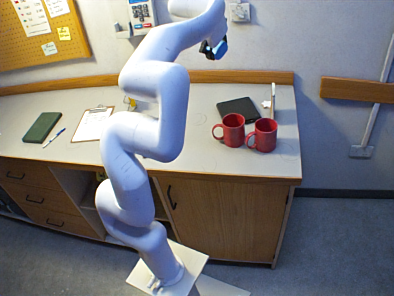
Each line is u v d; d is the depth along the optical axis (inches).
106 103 54.62
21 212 72.96
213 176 39.28
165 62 20.98
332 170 65.45
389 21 37.73
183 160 41.33
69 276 65.65
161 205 55.39
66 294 61.96
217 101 50.05
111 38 51.27
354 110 52.01
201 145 42.97
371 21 38.53
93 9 46.95
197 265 36.93
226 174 38.54
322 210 70.59
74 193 55.72
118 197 24.23
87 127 49.81
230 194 42.64
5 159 49.01
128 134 22.42
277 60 48.59
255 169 38.45
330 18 40.28
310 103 53.53
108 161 22.65
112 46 52.59
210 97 51.15
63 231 70.98
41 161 45.99
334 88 48.82
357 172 64.16
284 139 41.61
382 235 61.65
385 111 50.06
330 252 61.87
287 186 38.93
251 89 51.40
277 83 51.34
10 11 47.96
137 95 21.56
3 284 64.73
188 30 23.15
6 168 53.02
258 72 50.55
